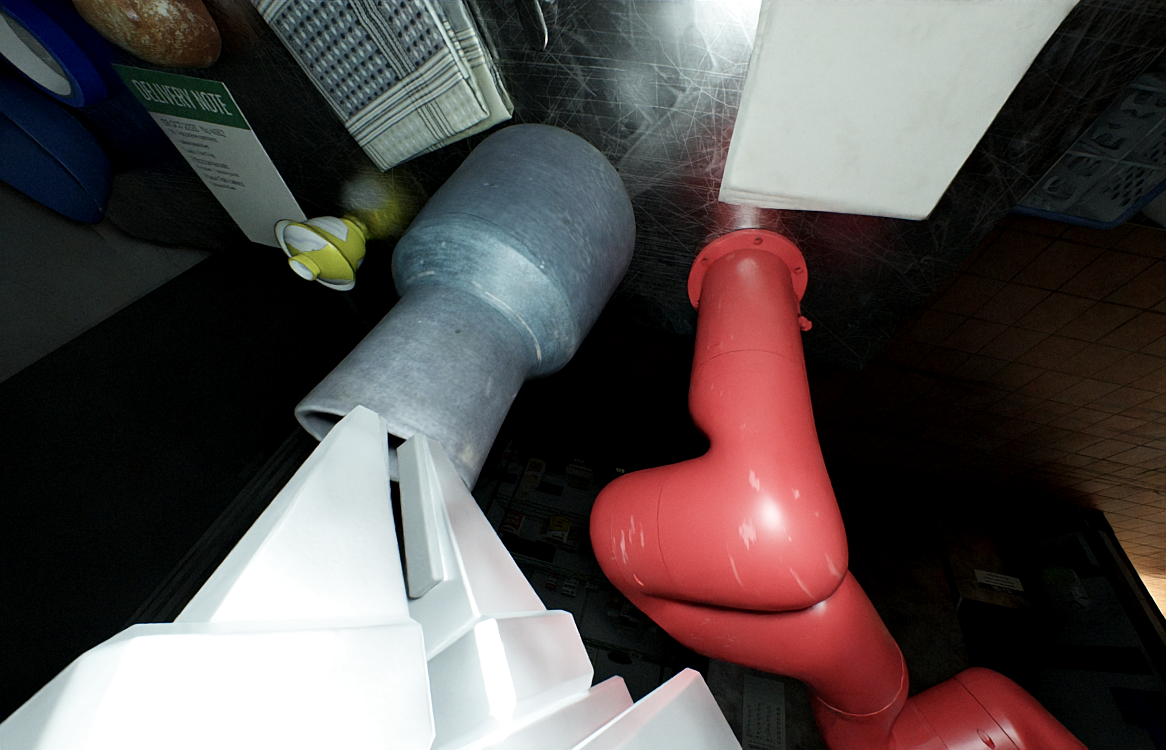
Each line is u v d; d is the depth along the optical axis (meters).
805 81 0.226
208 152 0.379
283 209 0.425
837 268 0.331
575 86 0.263
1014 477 1.897
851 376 1.587
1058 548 1.914
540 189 0.202
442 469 0.060
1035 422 1.535
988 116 0.217
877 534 2.101
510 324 0.191
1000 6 0.175
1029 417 1.519
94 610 1.178
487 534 0.056
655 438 2.472
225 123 0.345
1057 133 0.216
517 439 2.794
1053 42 0.187
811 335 0.403
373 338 0.157
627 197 0.265
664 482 0.221
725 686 1.618
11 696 1.014
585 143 0.242
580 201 0.219
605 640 2.382
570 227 0.208
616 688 0.053
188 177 0.416
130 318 1.143
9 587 0.981
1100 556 1.833
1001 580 1.976
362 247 0.422
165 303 1.227
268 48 0.282
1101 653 1.722
